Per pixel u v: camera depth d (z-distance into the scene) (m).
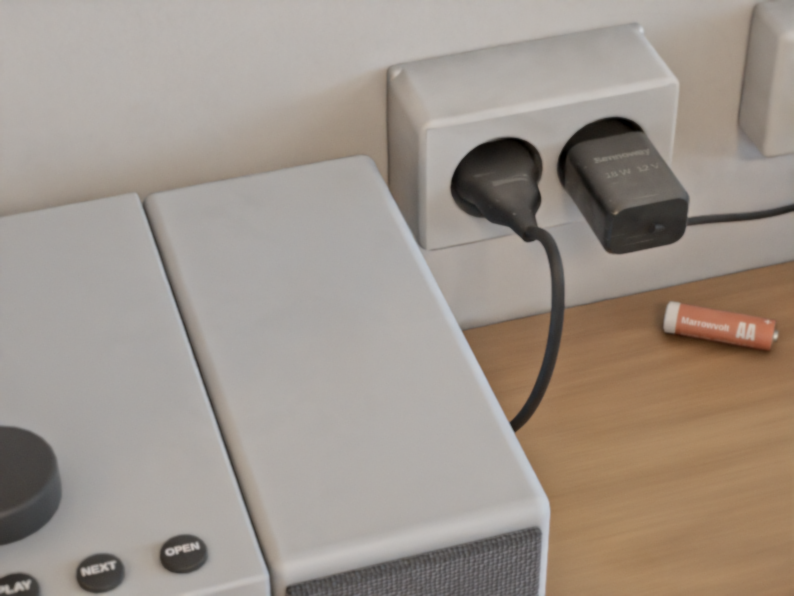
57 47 0.720
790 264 0.895
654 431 0.809
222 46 0.742
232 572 0.580
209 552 0.586
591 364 0.842
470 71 0.765
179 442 0.624
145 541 0.590
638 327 0.861
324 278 0.688
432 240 0.775
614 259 0.877
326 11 0.746
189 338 0.668
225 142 0.770
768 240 0.900
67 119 0.741
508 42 0.782
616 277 0.885
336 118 0.780
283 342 0.661
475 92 0.754
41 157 0.748
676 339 0.855
